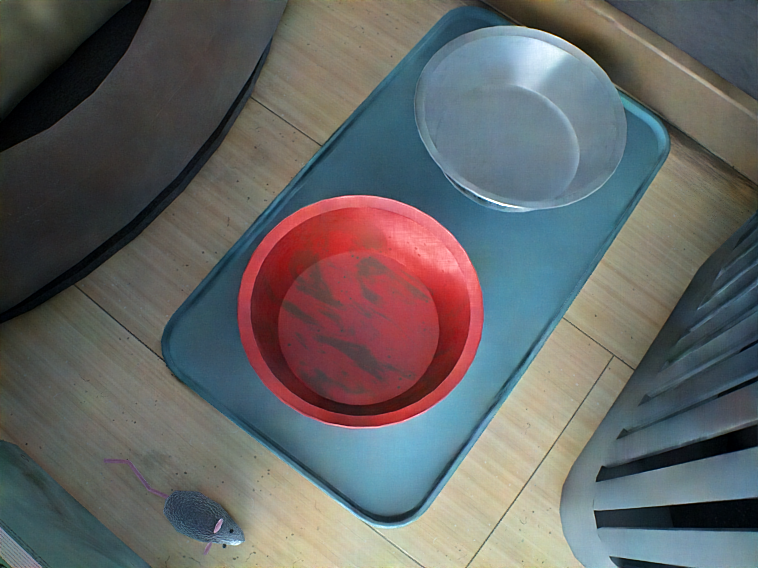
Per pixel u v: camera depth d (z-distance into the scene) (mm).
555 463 477
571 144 546
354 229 490
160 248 515
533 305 510
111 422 474
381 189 534
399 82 564
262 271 461
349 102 559
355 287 502
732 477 228
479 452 477
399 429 478
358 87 564
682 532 270
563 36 569
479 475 473
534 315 507
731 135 531
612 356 502
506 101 556
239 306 447
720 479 236
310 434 475
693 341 379
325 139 548
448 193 535
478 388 489
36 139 424
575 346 503
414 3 593
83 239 445
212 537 436
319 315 495
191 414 478
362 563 452
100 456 466
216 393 481
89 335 492
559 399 491
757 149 524
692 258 528
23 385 479
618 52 543
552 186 534
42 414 473
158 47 446
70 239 436
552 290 514
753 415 226
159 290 505
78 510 433
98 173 430
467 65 536
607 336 506
